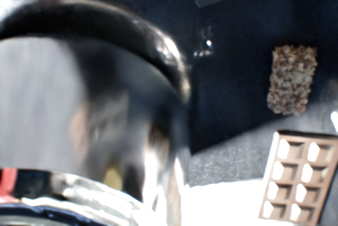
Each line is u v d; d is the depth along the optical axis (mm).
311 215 916
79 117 678
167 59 784
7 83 703
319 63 777
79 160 650
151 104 729
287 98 784
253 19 747
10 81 704
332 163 860
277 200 904
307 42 761
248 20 748
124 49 750
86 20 758
